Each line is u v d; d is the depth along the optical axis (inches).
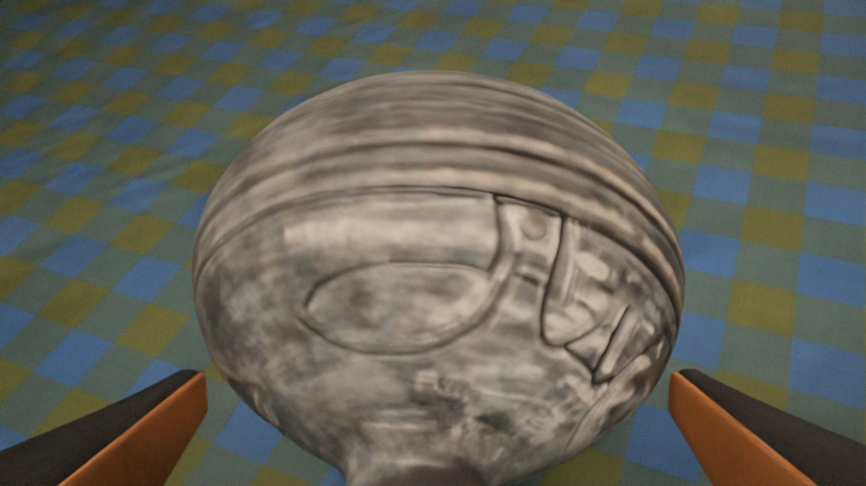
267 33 21.14
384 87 3.35
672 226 3.62
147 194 16.01
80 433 3.10
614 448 10.30
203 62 20.27
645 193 3.41
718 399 3.58
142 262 14.37
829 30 17.78
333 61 19.48
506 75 17.97
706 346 11.40
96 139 17.92
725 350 11.30
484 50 19.00
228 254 3.34
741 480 3.15
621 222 3.18
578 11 19.98
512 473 3.57
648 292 3.30
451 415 3.19
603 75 17.47
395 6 21.51
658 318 3.40
